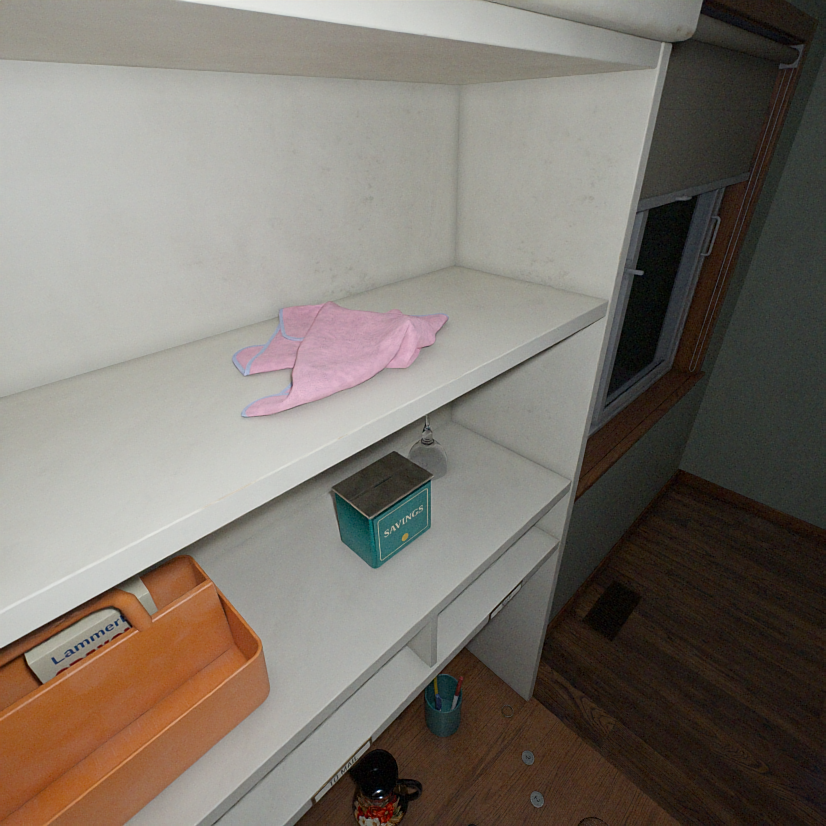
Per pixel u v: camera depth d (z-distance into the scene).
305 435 0.317
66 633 0.381
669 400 1.925
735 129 1.434
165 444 0.311
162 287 0.423
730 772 1.537
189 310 0.448
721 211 1.809
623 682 1.789
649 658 1.867
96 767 0.387
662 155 1.139
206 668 0.457
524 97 0.528
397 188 0.568
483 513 0.636
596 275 0.547
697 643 1.917
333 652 0.472
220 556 0.580
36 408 0.354
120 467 0.291
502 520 0.624
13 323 0.359
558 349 0.622
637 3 0.337
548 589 0.824
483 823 0.842
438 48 0.294
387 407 0.347
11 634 0.211
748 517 2.517
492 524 0.619
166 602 0.491
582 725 1.664
